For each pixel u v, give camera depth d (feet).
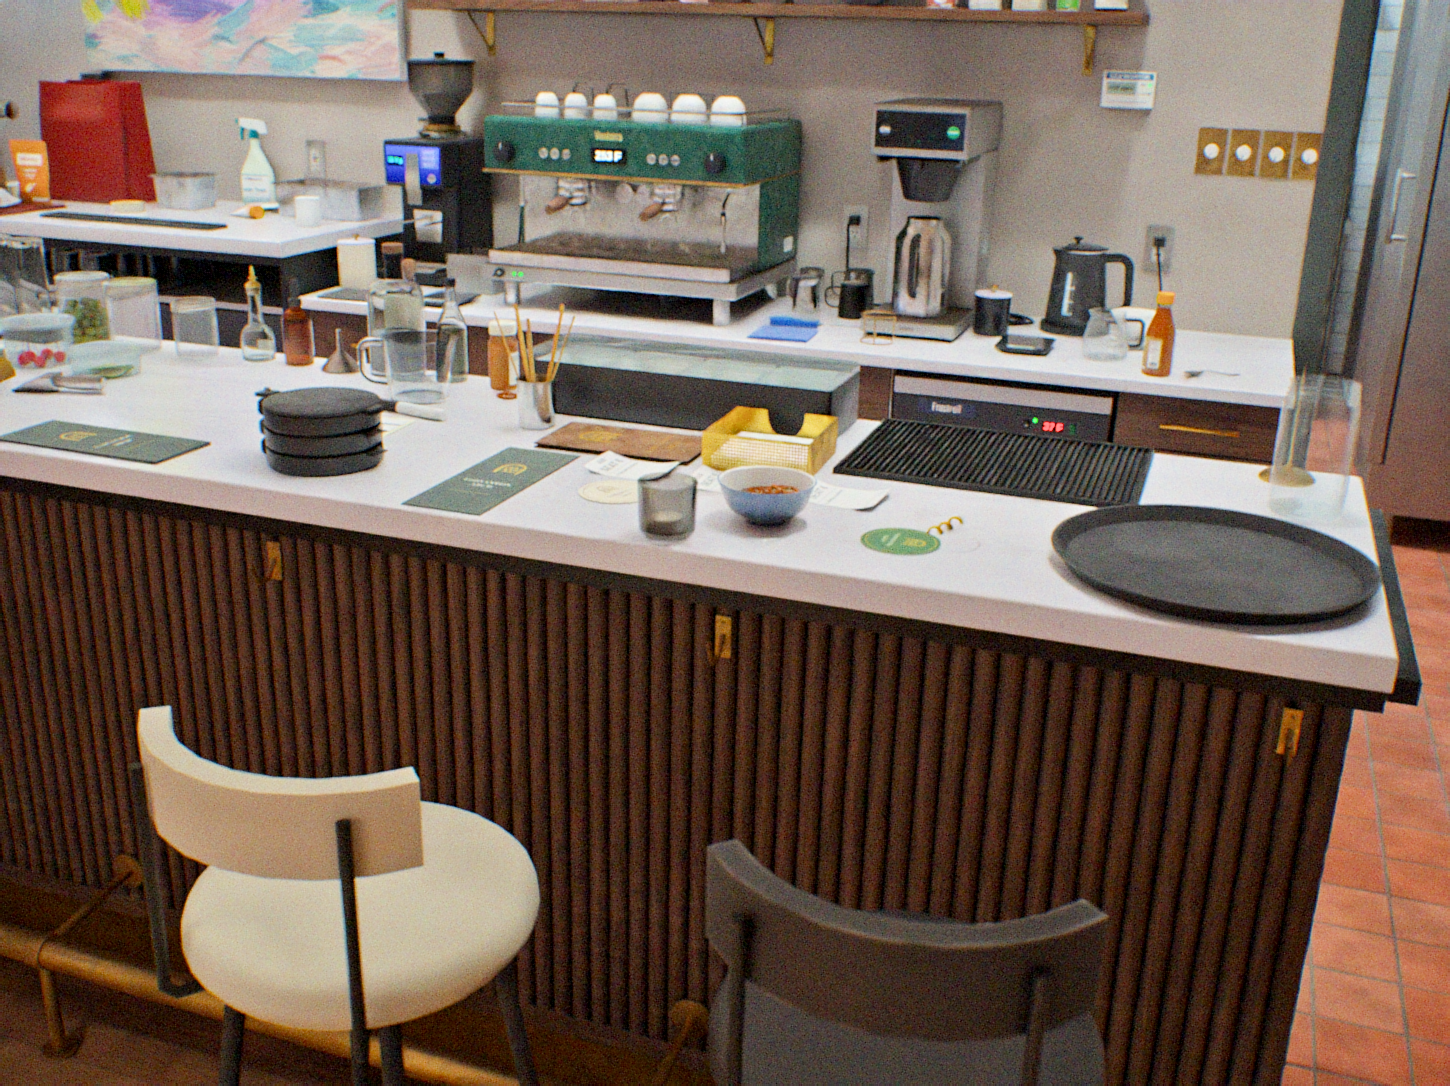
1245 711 5.601
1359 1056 7.992
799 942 3.698
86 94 14.526
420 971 4.585
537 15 13.435
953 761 6.106
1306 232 11.746
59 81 15.535
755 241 12.207
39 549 7.577
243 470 6.119
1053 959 3.633
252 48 14.424
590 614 6.510
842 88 12.677
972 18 11.405
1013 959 3.588
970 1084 4.109
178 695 7.601
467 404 7.282
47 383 7.250
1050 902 6.182
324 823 4.210
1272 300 11.999
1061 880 6.105
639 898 6.921
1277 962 5.905
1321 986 8.591
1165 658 4.909
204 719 7.550
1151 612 4.853
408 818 4.290
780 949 3.746
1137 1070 6.266
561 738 6.788
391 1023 4.609
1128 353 11.313
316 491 5.870
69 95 14.605
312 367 7.977
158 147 15.358
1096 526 5.639
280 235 12.881
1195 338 11.970
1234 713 5.667
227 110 14.918
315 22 14.091
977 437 6.880
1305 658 4.645
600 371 6.979
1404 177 15.147
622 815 6.808
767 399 6.724
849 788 6.327
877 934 3.595
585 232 12.721
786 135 12.334
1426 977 8.693
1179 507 5.761
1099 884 6.076
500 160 12.000
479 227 13.820
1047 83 12.077
